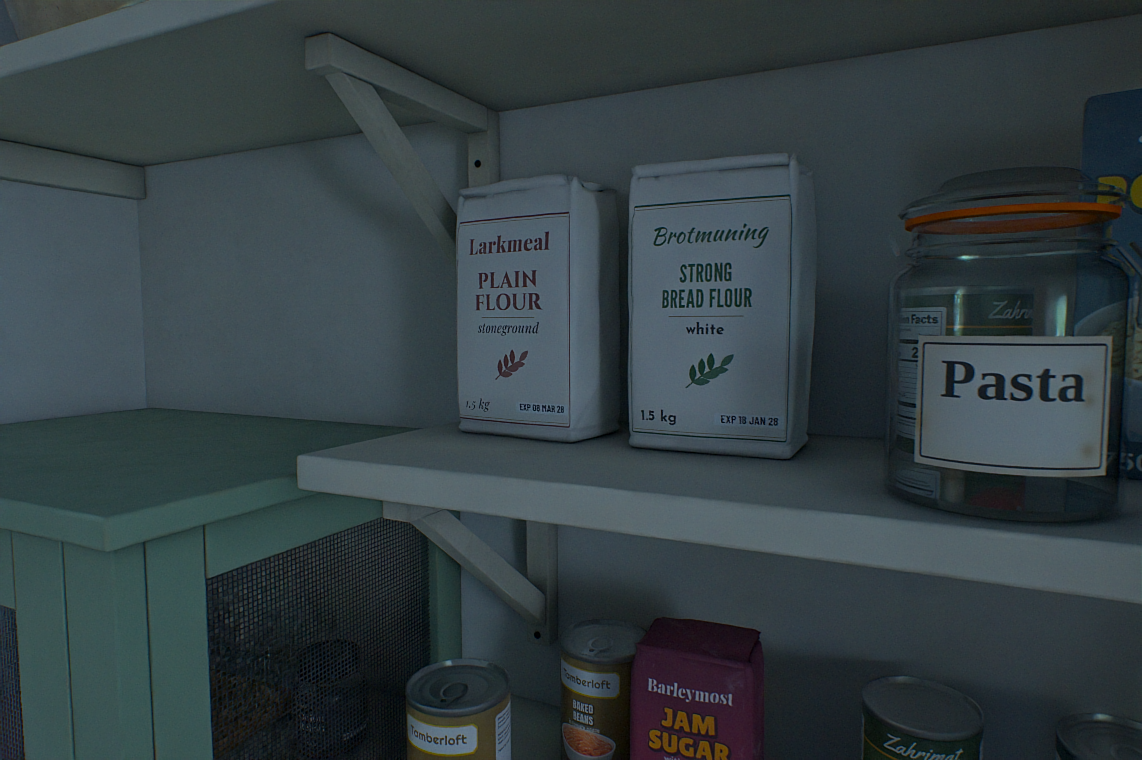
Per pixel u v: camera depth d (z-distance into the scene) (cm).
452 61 54.9
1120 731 46.5
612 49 52.6
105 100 64.3
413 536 75.5
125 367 92.8
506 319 54.8
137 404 94.4
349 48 50.8
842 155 55.8
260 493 50.1
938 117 52.8
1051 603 51.8
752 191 46.4
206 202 87.7
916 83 53.3
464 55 53.7
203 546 47.6
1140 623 49.5
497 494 42.0
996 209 31.9
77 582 44.0
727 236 46.8
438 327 73.7
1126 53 47.8
